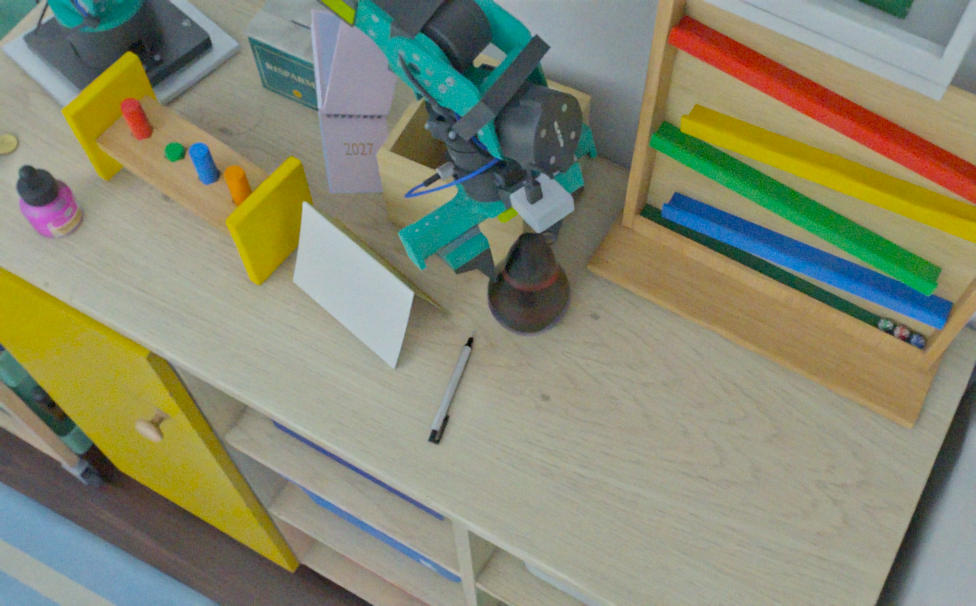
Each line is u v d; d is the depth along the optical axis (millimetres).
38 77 1182
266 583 1863
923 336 1044
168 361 1125
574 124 847
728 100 929
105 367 1212
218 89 1194
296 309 1073
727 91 921
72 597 1841
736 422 1030
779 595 957
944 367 1062
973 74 849
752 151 919
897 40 721
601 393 1041
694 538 978
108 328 1088
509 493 993
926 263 962
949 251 940
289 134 1169
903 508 996
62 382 1446
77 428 1785
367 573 1797
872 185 883
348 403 1029
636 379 1048
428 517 1272
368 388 1037
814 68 849
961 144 835
